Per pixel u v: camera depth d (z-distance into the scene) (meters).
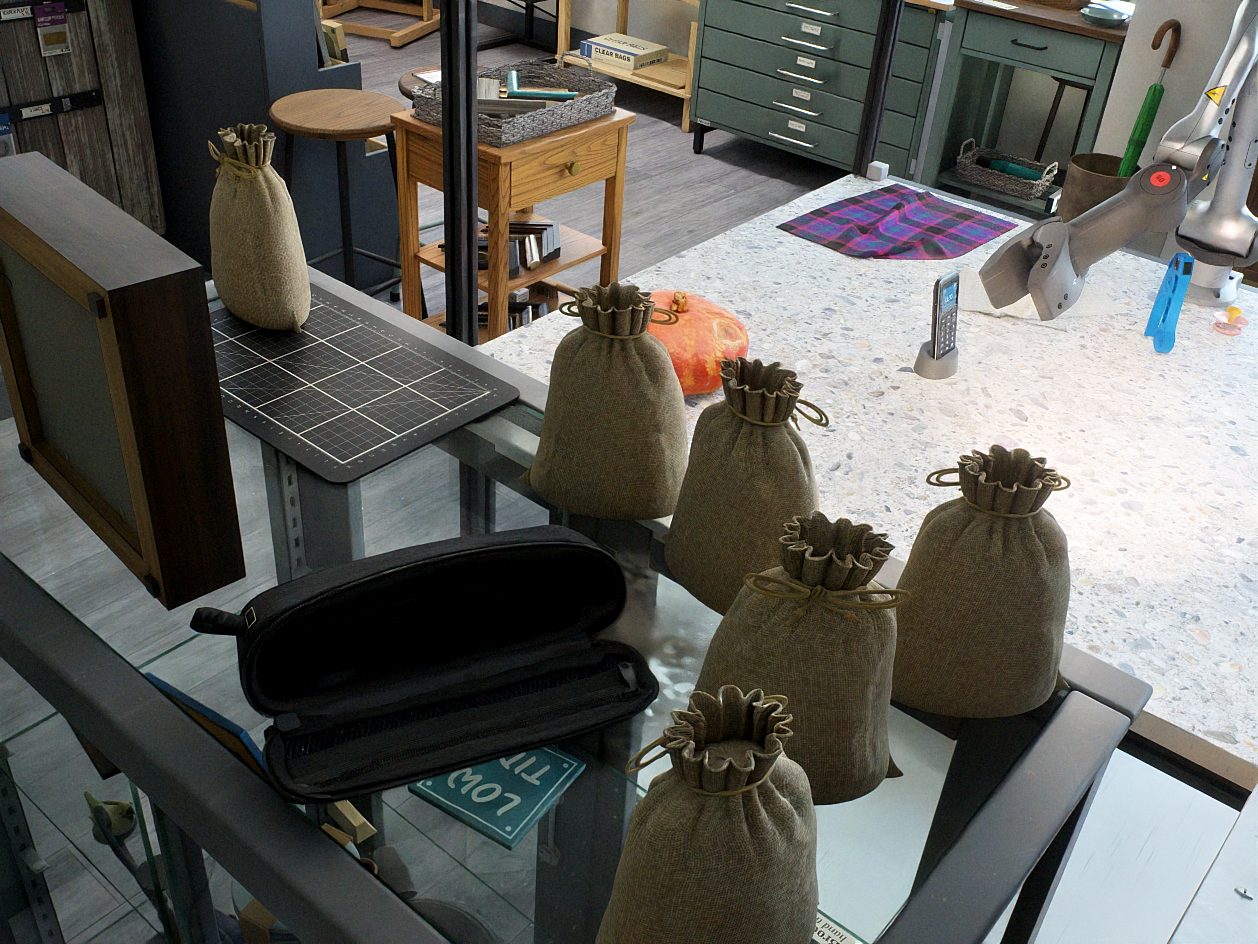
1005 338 1.727
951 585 0.619
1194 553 1.321
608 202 3.012
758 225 2.018
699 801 0.445
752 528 0.675
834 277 1.864
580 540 0.675
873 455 1.444
